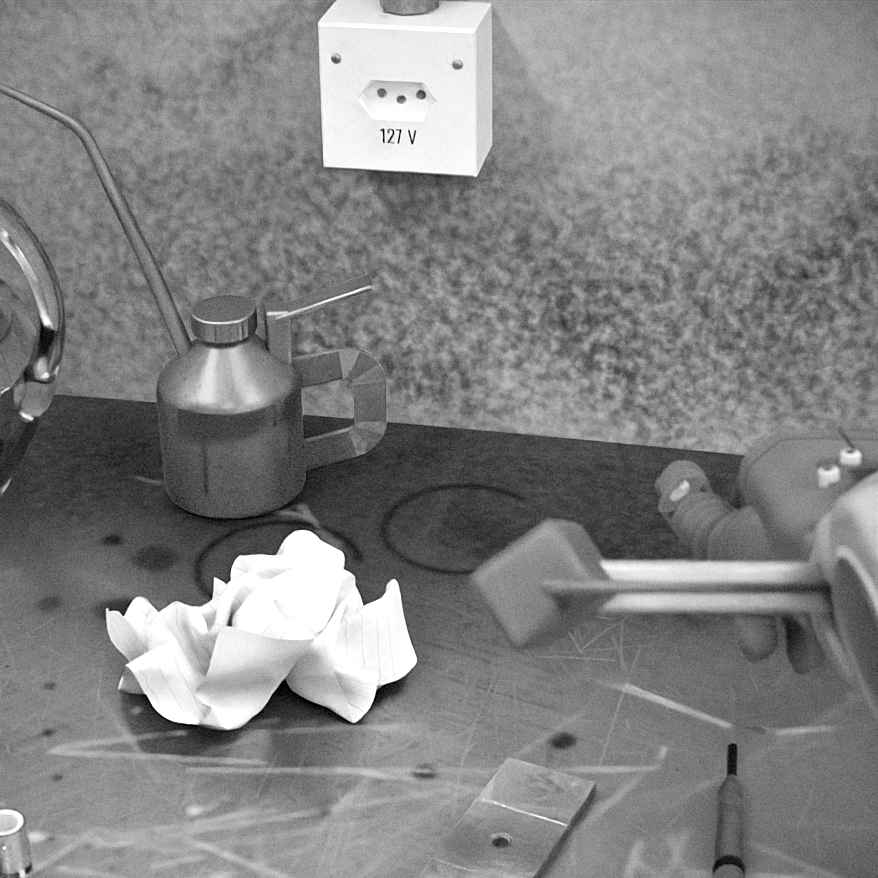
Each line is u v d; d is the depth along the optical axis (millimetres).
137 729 849
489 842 774
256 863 776
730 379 1012
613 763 822
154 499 1005
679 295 994
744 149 942
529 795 798
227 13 960
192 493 981
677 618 908
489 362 1039
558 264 998
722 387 1017
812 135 930
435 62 905
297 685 852
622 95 941
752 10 901
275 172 1004
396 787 813
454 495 1002
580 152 962
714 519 594
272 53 967
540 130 960
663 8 911
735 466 1021
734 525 570
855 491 409
